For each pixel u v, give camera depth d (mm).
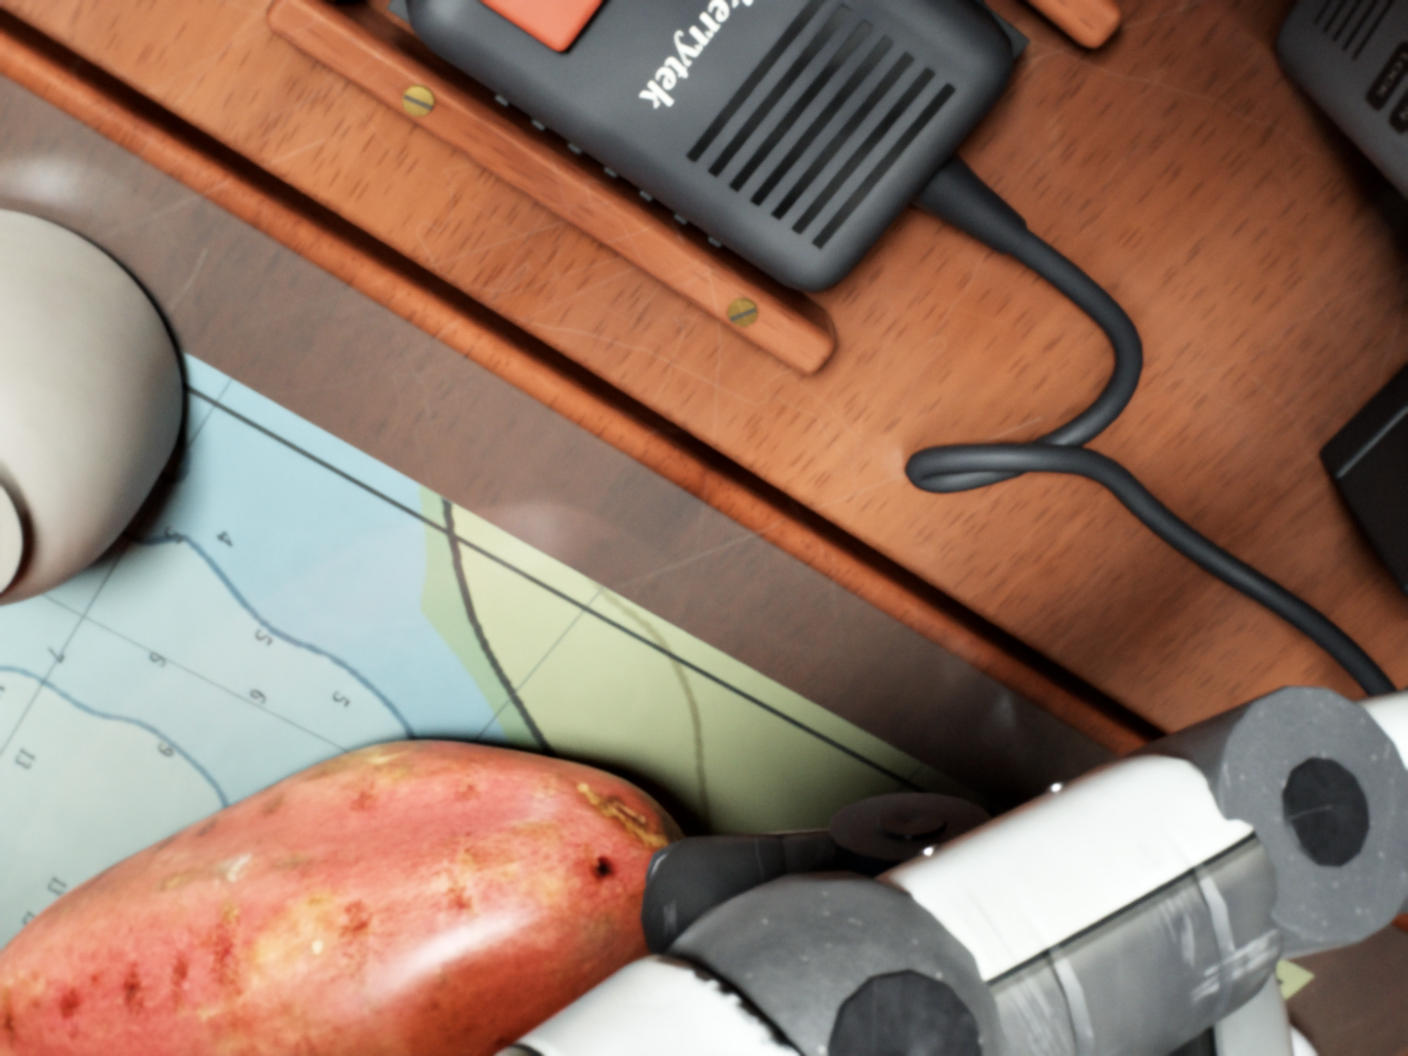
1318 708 157
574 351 357
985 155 337
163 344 341
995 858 145
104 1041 365
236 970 346
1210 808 150
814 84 297
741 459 373
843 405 366
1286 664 409
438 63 314
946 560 388
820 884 140
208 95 324
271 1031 340
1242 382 366
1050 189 341
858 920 135
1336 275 353
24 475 306
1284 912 148
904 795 223
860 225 313
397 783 369
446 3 288
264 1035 340
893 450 372
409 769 372
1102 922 141
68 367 312
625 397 373
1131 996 141
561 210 322
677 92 298
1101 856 145
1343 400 370
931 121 302
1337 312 358
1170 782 152
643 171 307
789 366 343
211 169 333
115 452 321
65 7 312
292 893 350
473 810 358
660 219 327
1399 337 362
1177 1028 145
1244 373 365
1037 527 384
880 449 372
